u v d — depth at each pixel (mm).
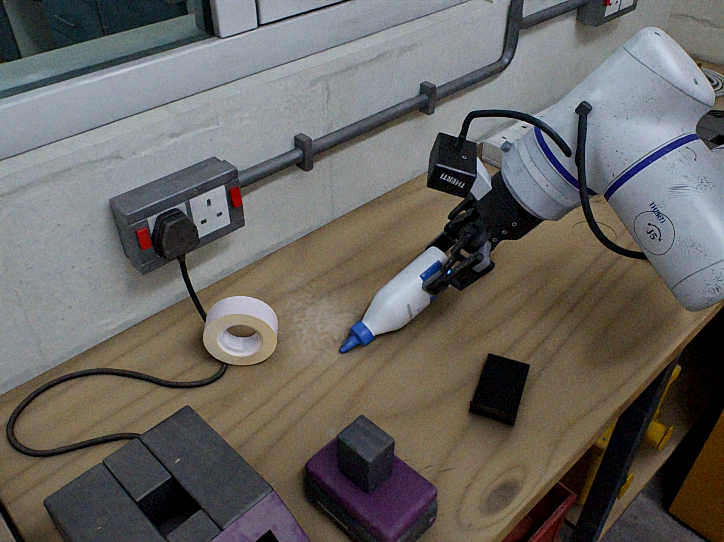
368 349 815
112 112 728
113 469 593
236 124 817
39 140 687
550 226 1017
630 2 1277
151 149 750
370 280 916
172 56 747
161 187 753
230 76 813
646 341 827
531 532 1352
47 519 640
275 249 975
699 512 1538
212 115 786
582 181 633
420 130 1084
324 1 860
